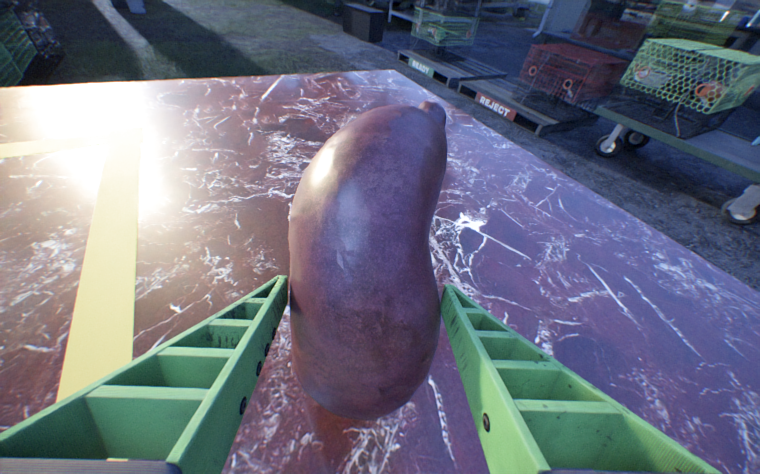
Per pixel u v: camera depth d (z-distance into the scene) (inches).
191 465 2.28
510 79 148.51
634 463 2.77
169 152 14.80
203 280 9.65
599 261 12.24
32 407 6.76
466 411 7.63
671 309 10.78
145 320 8.49
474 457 6.93
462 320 4.08
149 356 3.04
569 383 3.24
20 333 7.89
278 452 6.62
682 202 87.52
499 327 4.04
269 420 7.05
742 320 10.75
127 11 190.62
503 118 121.91
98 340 7.95
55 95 17.99
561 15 254.78
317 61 153.45
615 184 91.26
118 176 13.02
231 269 10.07
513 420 2.65
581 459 3.05
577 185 16.58
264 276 10.00
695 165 107.60
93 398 2.59
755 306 11.31
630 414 2.79
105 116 16.76
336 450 6.76
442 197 14.40
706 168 106.69
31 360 7.45
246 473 6.31
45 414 2.38
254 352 3.55
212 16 205.74
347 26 207.69
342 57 163.86
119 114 17.09
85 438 2.66
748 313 11.02
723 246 73.94
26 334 7.89
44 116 16.08
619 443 2.86
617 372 8.81
